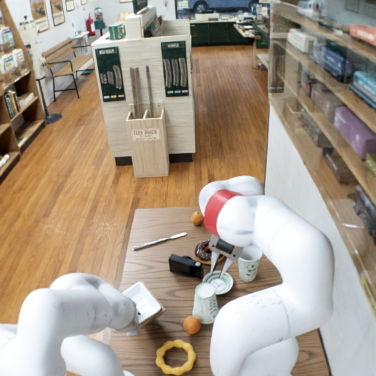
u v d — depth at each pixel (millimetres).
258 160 3202
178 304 1015
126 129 3053
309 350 846
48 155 3576
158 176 3064
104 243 2373
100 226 2532
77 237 2439
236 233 517
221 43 7833
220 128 3840
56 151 3641
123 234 2444
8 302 1937
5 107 3186
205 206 604
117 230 2484
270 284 1055
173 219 1358
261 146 3432
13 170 3358
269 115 1558
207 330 931
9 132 3349
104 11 7818
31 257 2276
